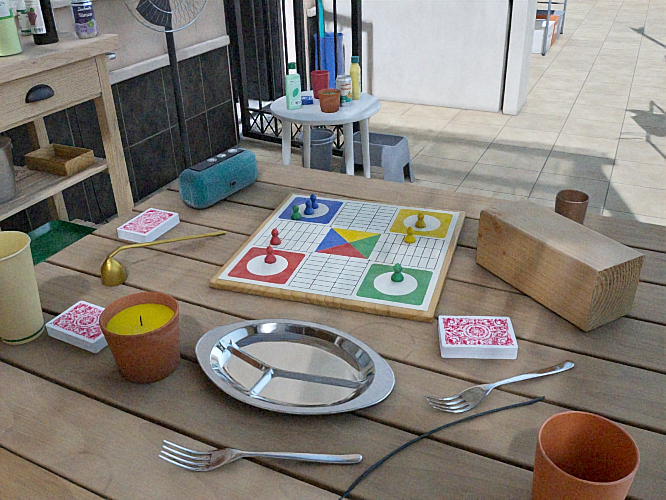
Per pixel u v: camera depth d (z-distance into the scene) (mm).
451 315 809
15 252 787
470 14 3808
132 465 605
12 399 693
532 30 3915
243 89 3522
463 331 752
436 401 655
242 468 599
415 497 563
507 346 724
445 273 878
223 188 1125
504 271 865
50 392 702
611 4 8074
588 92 4382
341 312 824
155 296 740
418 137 3634
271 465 605
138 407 677
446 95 4112
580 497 452
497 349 723
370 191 1163
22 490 580
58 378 723
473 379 702
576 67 5042
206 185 1087
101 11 2552
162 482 586
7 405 684
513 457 599
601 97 4265
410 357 738
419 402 671
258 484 581
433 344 758
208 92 3295
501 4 3701
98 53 1907
